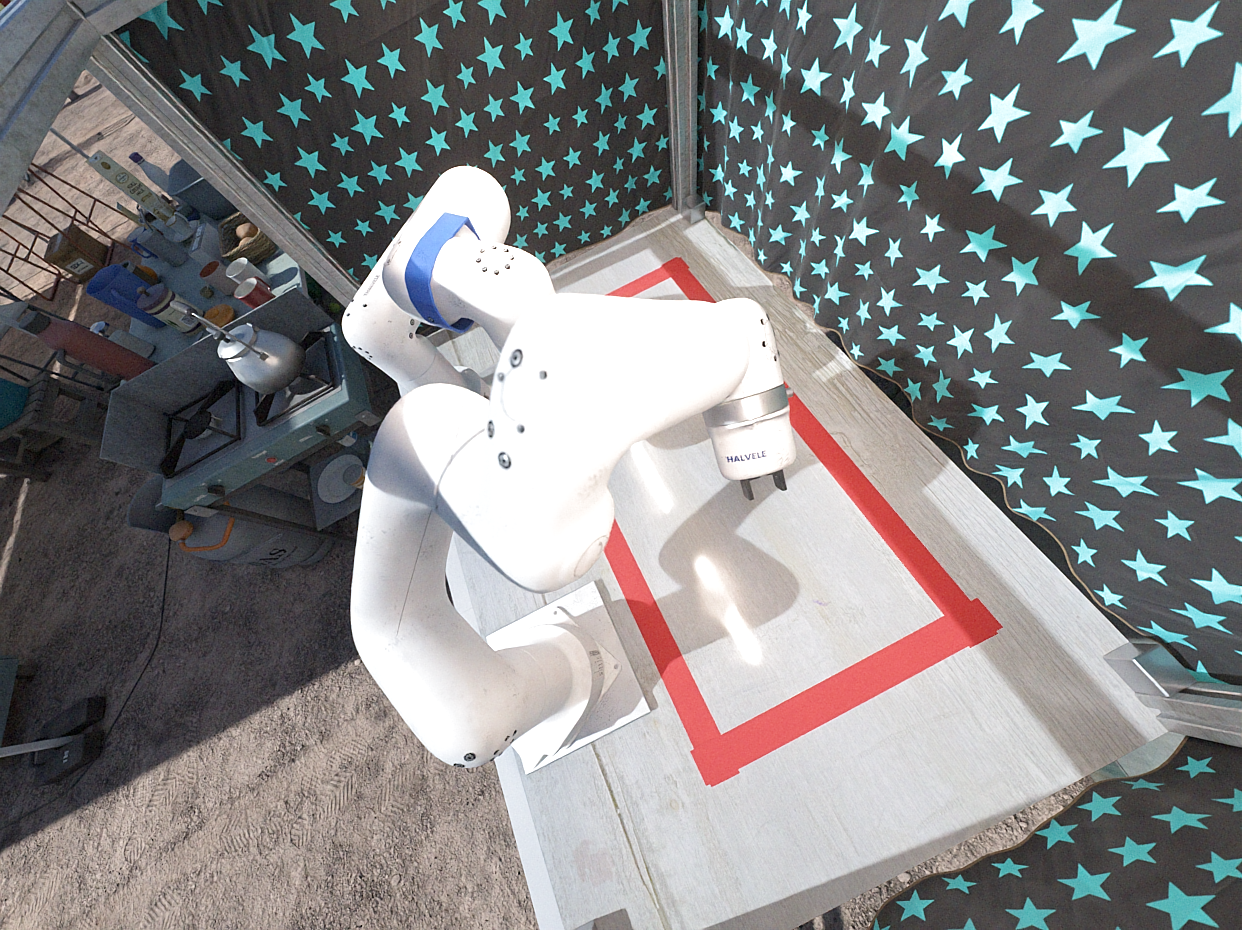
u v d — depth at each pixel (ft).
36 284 11.295
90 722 5.095
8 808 4.971
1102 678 1.382
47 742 4.835
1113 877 1.023
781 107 1.715
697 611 1.753
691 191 2.628
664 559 1.871
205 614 5.486
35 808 4.891
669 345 0.593
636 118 2.294
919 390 1.829
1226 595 1.096
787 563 1.750
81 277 10.513
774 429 1.126
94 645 5.695
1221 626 1.160
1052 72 0.937
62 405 8.413
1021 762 1.344
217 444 3.457
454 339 2.755
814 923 3.095
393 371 1.769
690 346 0.654
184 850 4.316
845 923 3.058
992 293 1.347
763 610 1.699
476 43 1.762
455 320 1.245
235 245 4.560
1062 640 1.446
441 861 3.783
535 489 0.554
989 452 1.609
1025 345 1.282
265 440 3.351
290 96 1.643
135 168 13.273
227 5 1.393
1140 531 1.271
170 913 4.094
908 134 1.301
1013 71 0.999
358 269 2.317
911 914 1.192
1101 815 1.183
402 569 0.979
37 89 0.931
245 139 1.689
